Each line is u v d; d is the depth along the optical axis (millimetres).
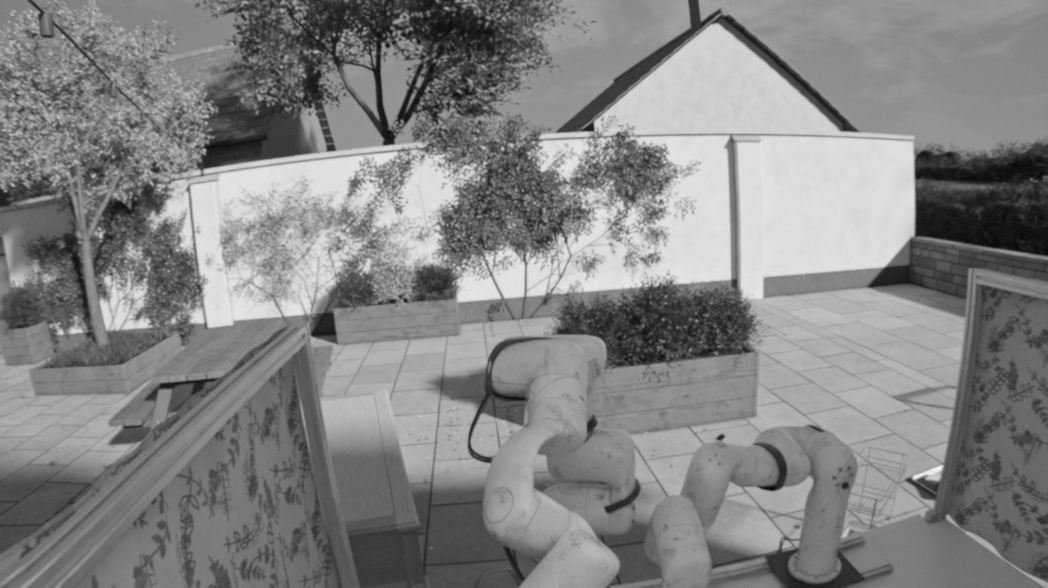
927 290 7705
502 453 696
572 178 7606
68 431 4388
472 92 8475
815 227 8012
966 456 1188
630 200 7631
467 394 5181
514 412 4701
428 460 3927
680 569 862
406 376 5782
